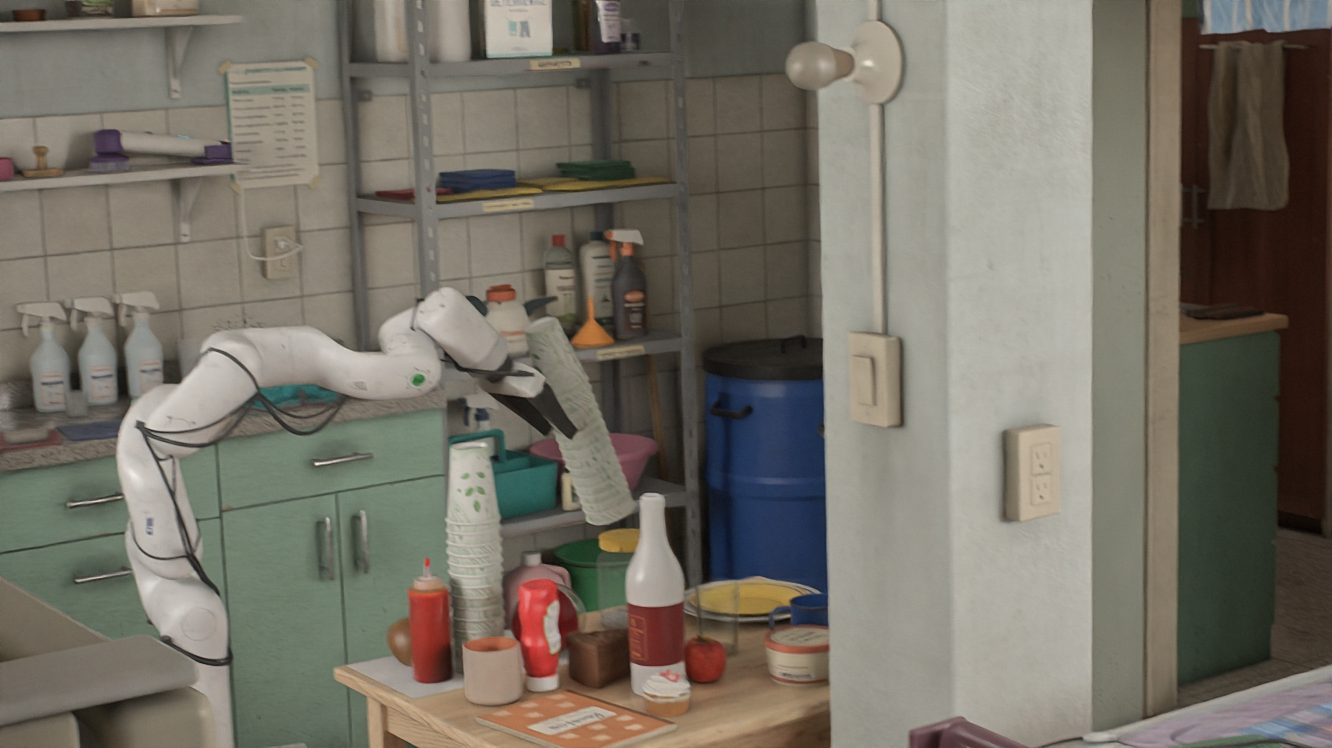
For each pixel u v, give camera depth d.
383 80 5.249
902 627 2.899
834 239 2.915
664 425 5.831
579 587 5.468
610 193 5.217
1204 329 5.378
